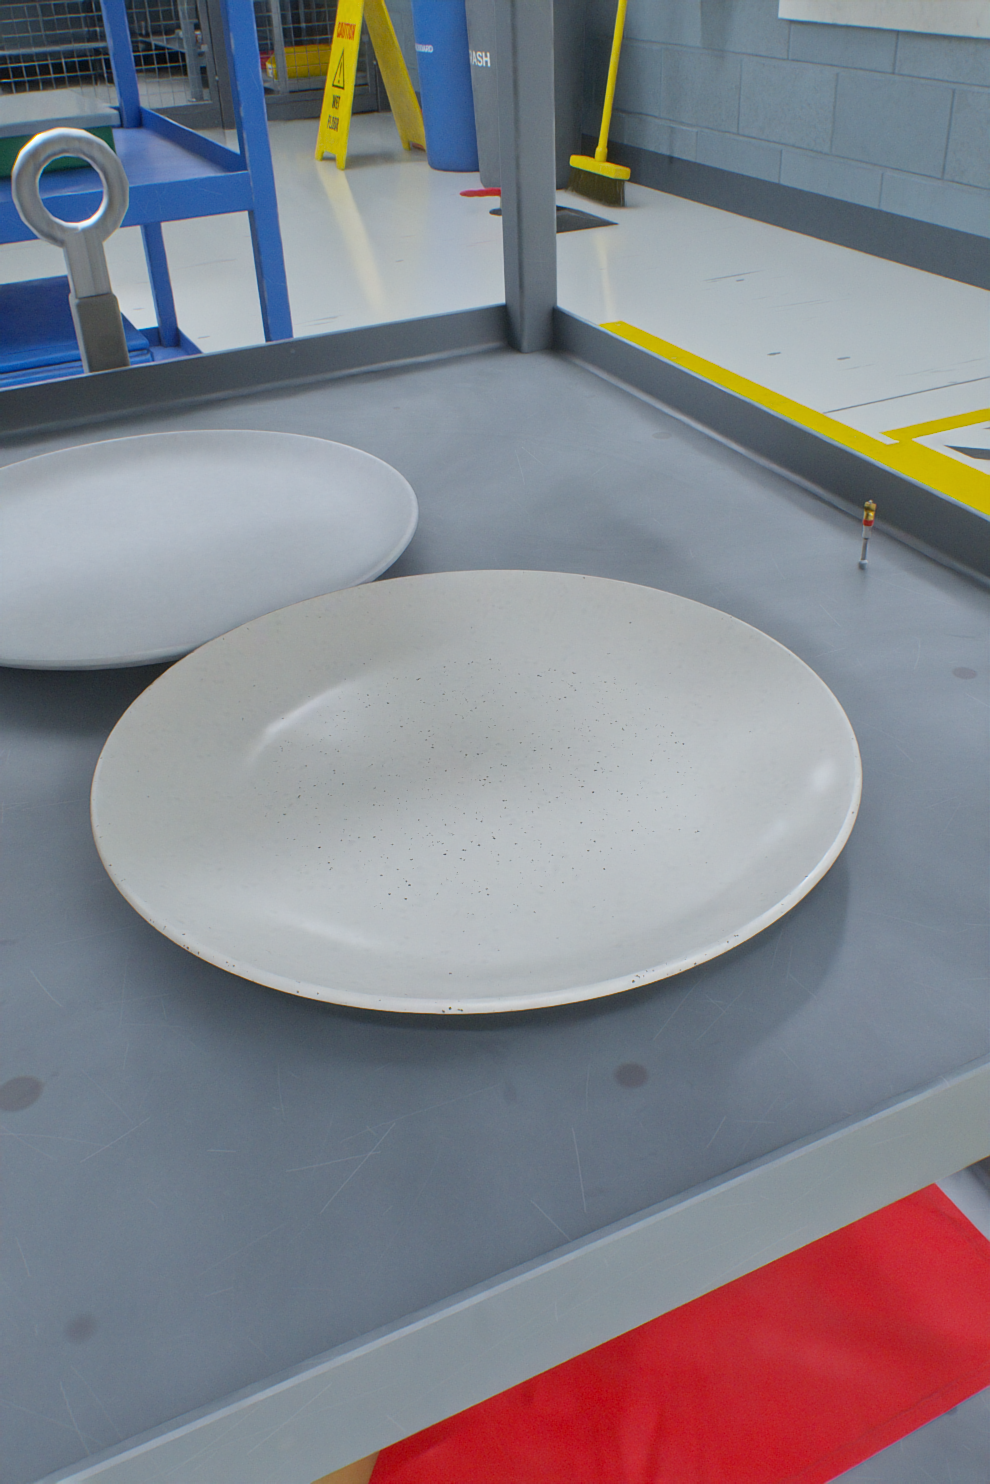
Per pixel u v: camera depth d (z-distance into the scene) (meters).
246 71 1.384
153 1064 0.373
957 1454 0.599
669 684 0.517
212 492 0.708
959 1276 0.675
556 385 0.865
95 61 7.374
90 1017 0.390
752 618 0.583
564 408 0.826
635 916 0.401
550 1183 0.333
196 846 0.438
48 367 1.519
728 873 0.414
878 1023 0.375
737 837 0.432
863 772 0.480
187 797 0.462
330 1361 0.263
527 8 0.812
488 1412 0.624
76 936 0.421
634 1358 0.645
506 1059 0.370
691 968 0.397
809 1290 0.672
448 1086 0.362
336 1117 0.354
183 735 0.491
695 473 0.727
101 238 0.819
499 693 0.519
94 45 6.931
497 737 0.492
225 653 0.530
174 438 0.755
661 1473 0.597
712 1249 0.306
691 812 0.448
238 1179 0.338
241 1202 0.332
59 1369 0.296
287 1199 0.333
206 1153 0.346
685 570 0.626
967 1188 0.721
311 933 0.400
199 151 1.704
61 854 0.458
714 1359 0.642
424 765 0.479
